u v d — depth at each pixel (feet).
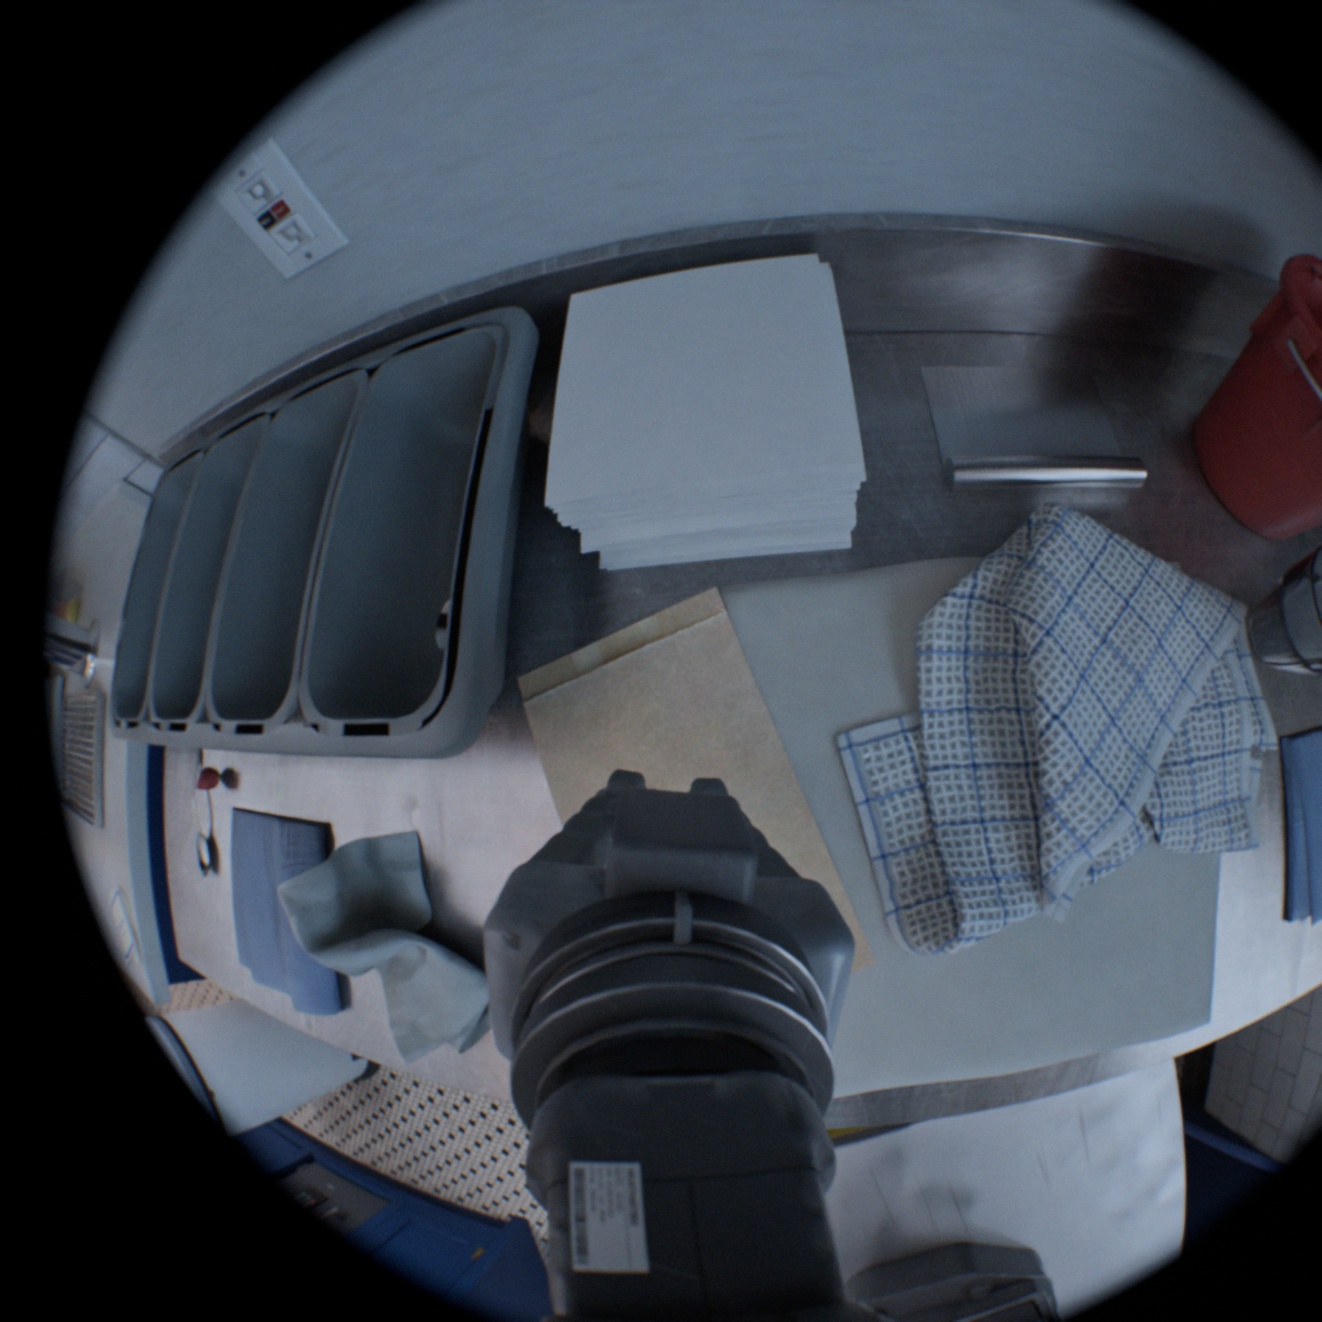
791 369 0.858
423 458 1.134
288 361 1.031
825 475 0.816
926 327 1.222
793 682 1.043
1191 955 0.833
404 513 1.077
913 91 0.658
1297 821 0.855
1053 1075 0.807
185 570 0.971
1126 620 0.937
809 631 1.065
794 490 0.862
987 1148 0.959
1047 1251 0.812
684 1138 0.183
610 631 1.100
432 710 0.761
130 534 1.404
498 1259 2.272
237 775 1.091
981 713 0.980
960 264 1.016
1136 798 0.841
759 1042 0.261
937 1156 0.968
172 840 1.057
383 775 1.061
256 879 0.995
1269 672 0.962
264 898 0.982
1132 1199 0.829
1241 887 0.856
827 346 0.868
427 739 0.750
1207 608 0.949
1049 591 0.932
